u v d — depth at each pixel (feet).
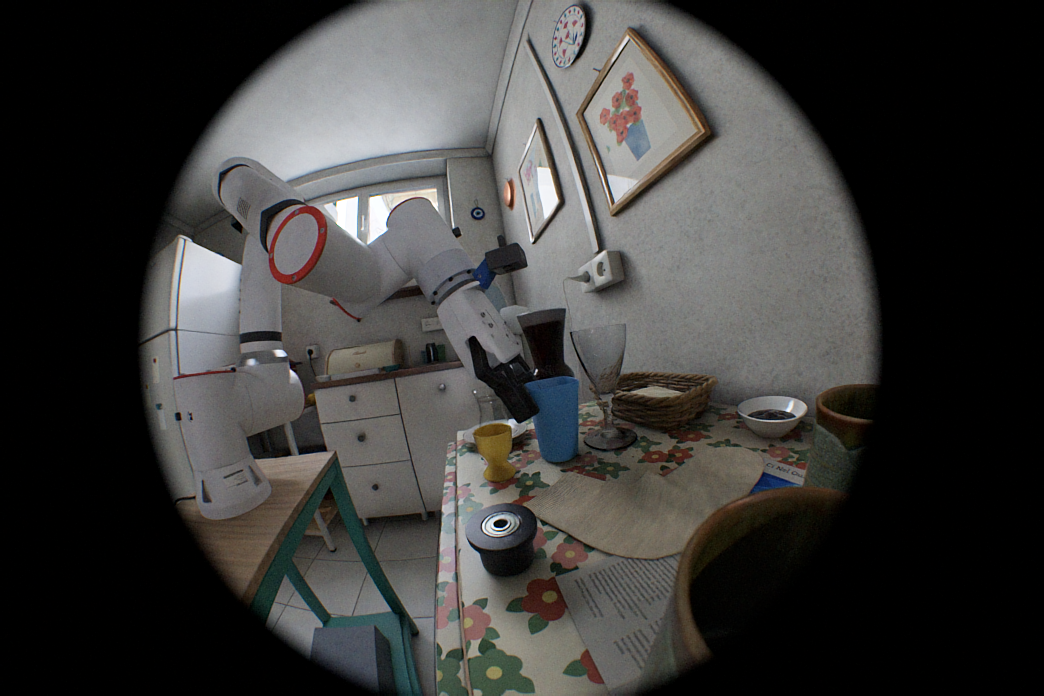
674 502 0.487
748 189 0.718
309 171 4.079
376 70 2.341
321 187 4.738
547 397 0.886
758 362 0.862
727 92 0.556
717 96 0.620
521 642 0.241
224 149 2.037
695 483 0.554
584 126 1.702
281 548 0.534
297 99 2.157
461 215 5.096
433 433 3.645
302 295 4.306
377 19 1.374
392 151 4.510
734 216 0.843
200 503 0.445
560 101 1.972
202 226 3.353
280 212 0.590
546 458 0.935
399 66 2.418
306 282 0.600
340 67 1.981
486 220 5.210
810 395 0.584
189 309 2.189
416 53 2.253
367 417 3.438
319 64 1.722
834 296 0.446
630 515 0.522
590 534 0.493
